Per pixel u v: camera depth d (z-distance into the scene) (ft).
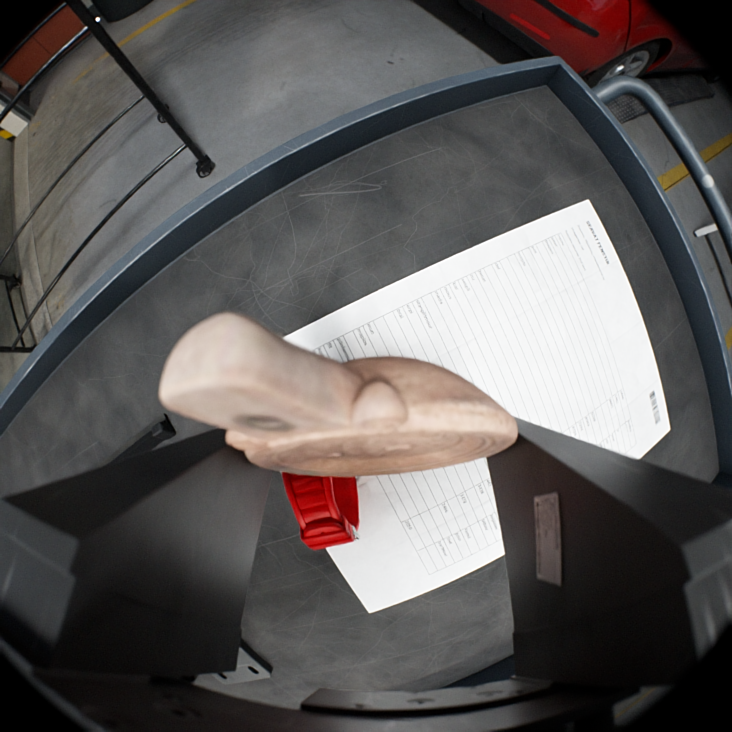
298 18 3.587
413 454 0.339
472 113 0.730
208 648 0.165
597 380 0.721
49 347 0.648
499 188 0.728
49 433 0.758
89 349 0.753
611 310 0.720
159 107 2.188
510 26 2.407
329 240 0.738
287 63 3.587
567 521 0.165
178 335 0.746
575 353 0.723
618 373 0.719
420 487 0.731
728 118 3.333
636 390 0.717
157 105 2.151
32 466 0.761
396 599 0.732
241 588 0.238
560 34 2.009
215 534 0.211
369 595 0.734
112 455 0.735
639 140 3.455
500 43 3.512
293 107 3.581
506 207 0.728
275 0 3.600
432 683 0.729
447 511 0.730
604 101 0.650
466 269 0.730
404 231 0.734
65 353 0.735
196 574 0.175
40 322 3.670
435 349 0.731
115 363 0.750
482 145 0.729
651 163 3.452
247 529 0.271
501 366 0.728
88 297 0.637
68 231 3.660
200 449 0.231
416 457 0.352
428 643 0.730
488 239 0.729
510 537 0.253
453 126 0.731
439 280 0.731
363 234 0.736
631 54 1.953
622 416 0.718
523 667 0.165
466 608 0.728
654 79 3.088
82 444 0.754
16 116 3.314
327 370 0.176
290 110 3.582
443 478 0.730
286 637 0.740
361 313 0.735
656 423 0.715
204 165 3.360
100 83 3.676
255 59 3.599
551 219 0.724
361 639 0.735
